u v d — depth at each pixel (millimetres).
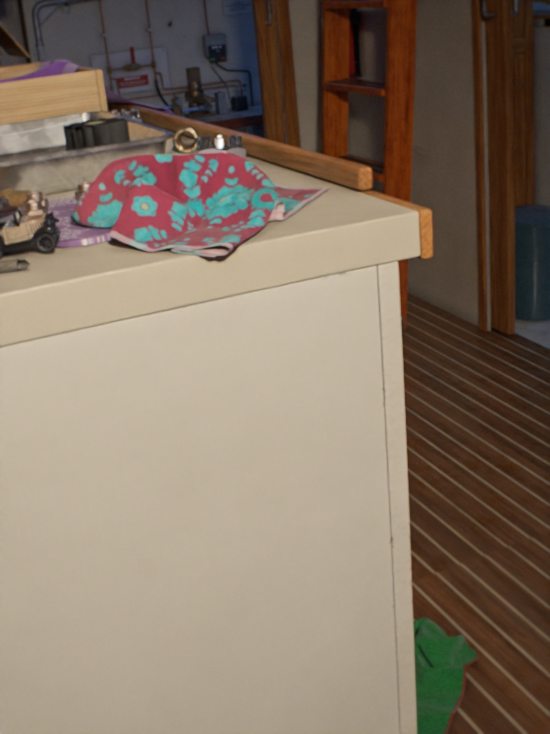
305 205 761
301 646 793
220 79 5115
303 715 819
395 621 830
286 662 792
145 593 714
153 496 692
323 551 772
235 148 900
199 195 732
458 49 2764
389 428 761
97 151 897
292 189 813
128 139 951
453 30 2764
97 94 1250
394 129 2802
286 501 742
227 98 5164
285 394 712
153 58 4892
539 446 2241
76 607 693
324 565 777
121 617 712
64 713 717
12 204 843
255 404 703
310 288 693
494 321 2953
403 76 2761
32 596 675
